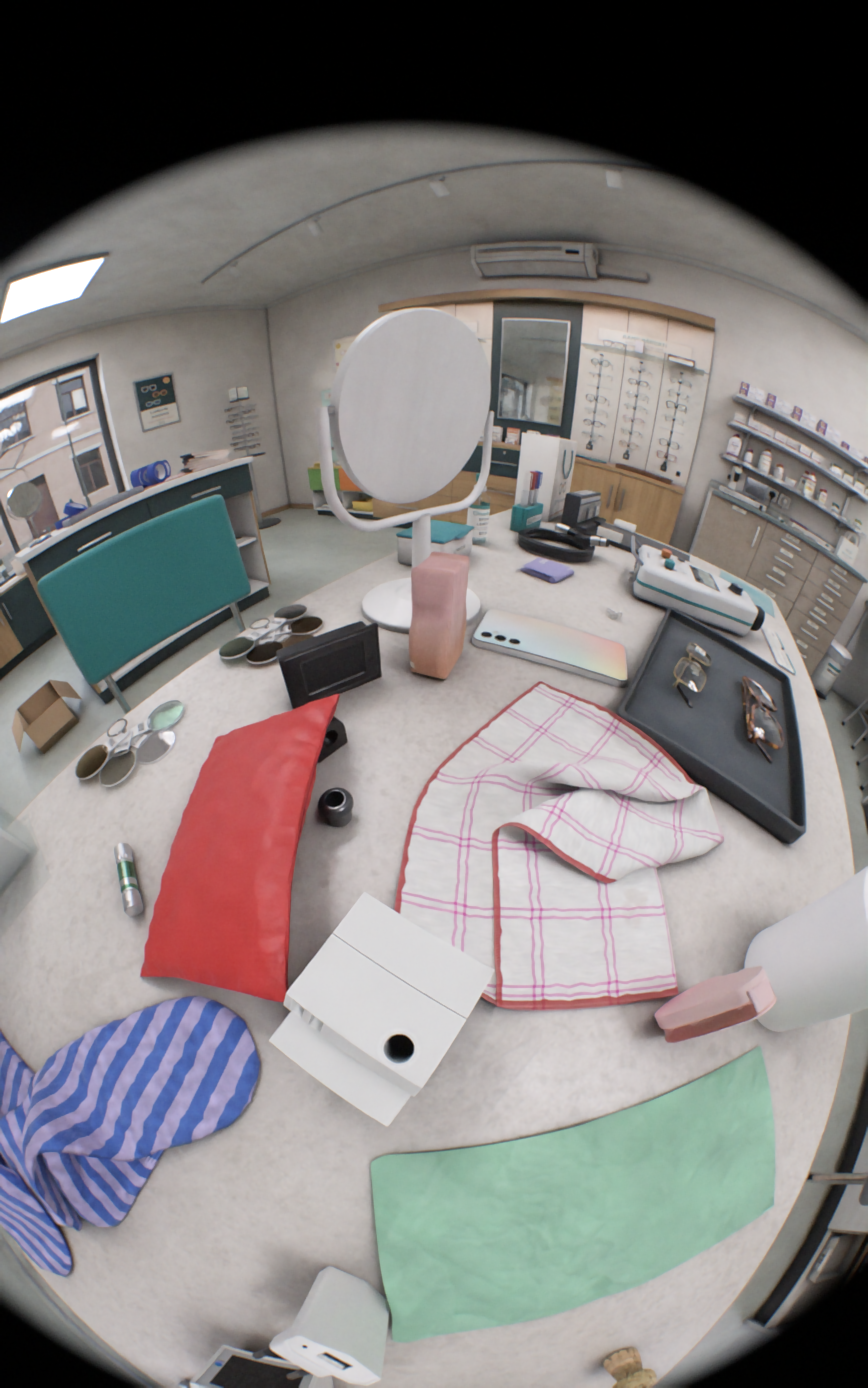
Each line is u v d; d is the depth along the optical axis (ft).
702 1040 0.478
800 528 3.652
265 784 0.671
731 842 0.731
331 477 0.774
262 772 0.693
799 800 0.729
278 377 7.862
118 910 0.649
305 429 9.268
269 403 8.626
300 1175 0.382
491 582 1.520
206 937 0.529
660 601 1.431
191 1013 0.525
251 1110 0.446
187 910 0.570
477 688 1.054
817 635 4.497
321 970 0.372
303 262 3.125
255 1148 0.404
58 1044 0.448
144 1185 0.313
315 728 0.753
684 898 0.659
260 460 10.011
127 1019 0.501
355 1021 0.340
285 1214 0.331
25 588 5.603
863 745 4.396
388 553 8.026
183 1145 0.385
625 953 0.597
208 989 0.571
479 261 2.848
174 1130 0.381
